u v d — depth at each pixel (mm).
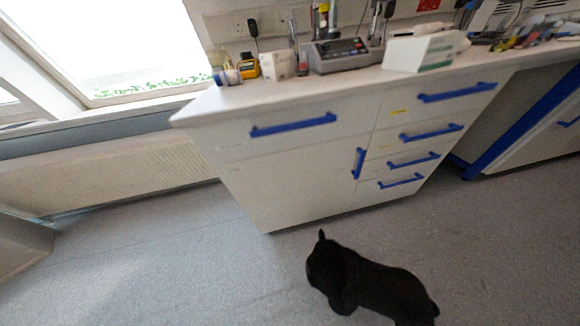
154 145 978
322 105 397
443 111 509
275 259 841
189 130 366
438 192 1050
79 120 848
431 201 1004
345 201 804
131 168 1024
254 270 811
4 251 896
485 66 392
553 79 688
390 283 505
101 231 1125
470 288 661
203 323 674
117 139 986
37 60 804
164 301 752
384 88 372
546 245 748
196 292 766
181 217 1140
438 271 719
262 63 485
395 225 909
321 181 631
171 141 995
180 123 323
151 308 736
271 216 740
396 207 999
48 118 834
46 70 836
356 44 484
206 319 683
